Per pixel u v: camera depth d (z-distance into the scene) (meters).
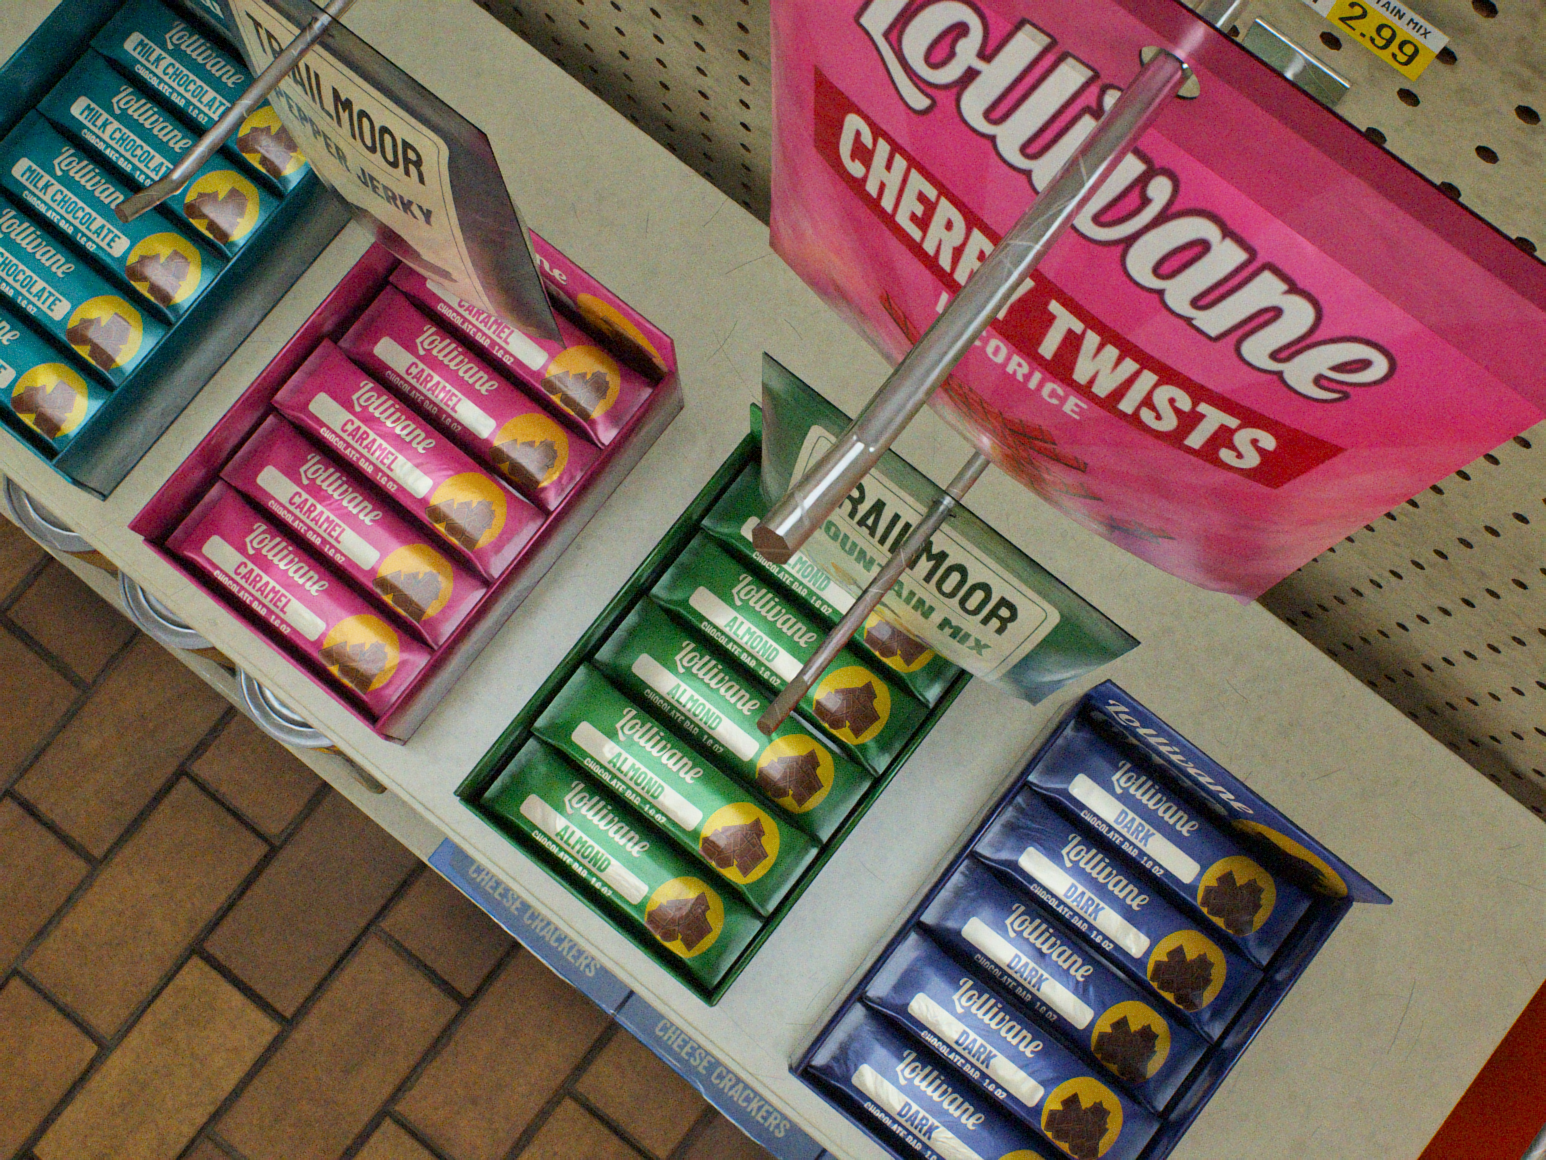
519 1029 1.441
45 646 1.486
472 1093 1.433
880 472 0.499
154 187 0.486
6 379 0.838
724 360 0.889
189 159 0.490
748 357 0.889
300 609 0.823
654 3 0.793
